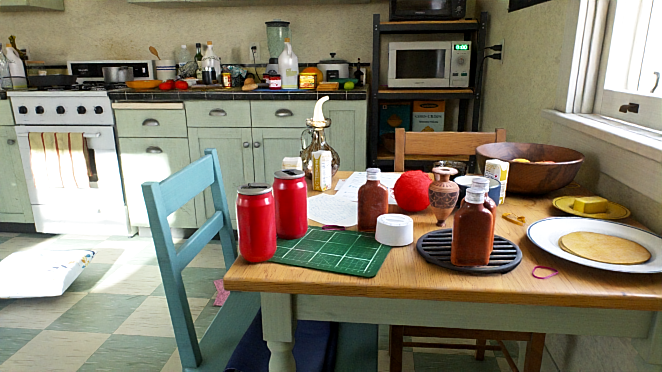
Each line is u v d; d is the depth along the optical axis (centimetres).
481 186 73.9
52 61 312.2
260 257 75.8
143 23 297.9
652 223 92.7
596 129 107.2
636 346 76.3
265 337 79.9
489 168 103.2
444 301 75.4
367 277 71.1
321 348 99.4
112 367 163.4
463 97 243.7
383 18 280.6
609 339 108.8
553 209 101.5
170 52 301.3
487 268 71.4
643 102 105.3
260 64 295.2
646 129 103.2
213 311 198.6
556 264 75.2
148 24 297.7
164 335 181.8
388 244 82.6
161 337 180.6
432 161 255.4
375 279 70.8
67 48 308.4
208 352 100.8
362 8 280.4
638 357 76.3
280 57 241.2
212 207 262.8
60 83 259.1
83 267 227.7
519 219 95.3
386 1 277.7
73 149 252.6
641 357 75.7
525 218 96.1
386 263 76.1
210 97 240.2
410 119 296.3
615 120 122.5
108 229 271.4
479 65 238.0
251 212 73.3
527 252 79.8
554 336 142.2
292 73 242.2
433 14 240.0
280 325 78.9
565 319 73.9
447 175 88.5
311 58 292.3
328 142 243.4
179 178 96.6
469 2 272.7
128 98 245.4
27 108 256.9
